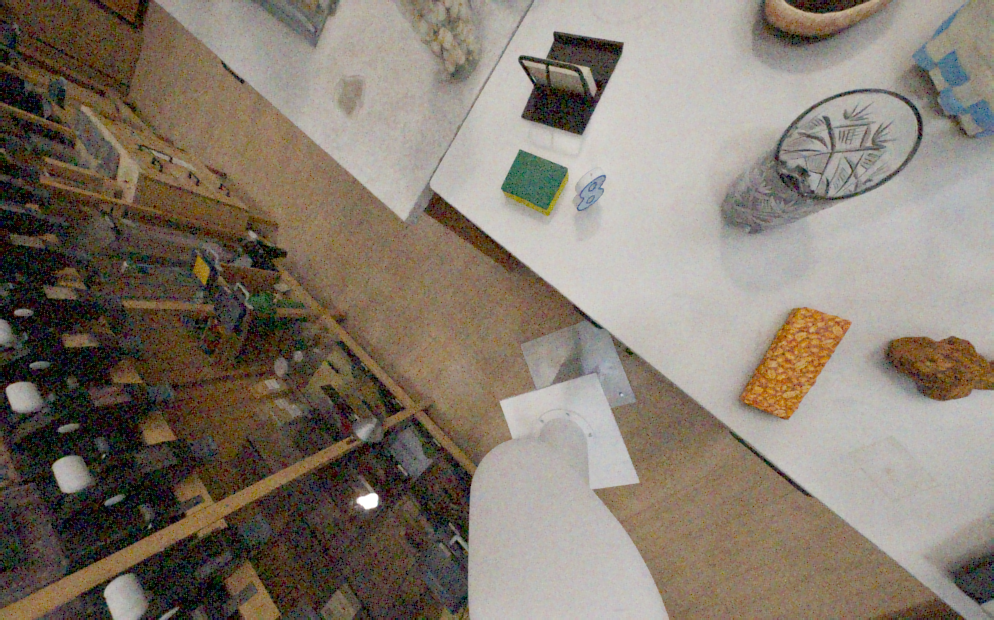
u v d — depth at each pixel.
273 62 0.517
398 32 0.409
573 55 0.315
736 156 0.268
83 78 2.206
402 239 1.436
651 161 0.295
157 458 0.512
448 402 1.378
